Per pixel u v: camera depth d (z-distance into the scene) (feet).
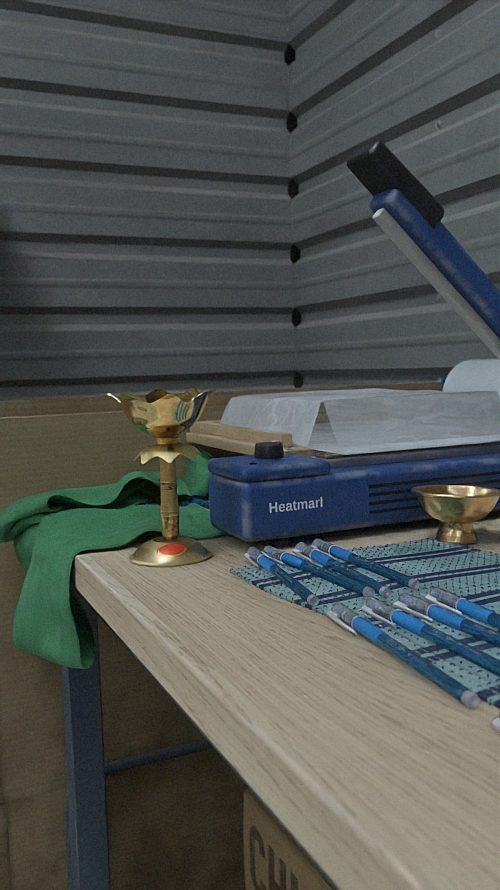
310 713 1.223
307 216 6.091
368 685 1.321
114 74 5.672
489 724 1.170
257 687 1.327
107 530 2.610
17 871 3.518
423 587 1.850
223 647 1.520
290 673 1.383
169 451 2.157
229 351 6.189
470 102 4.466
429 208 2.507
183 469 3.659
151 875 3.788
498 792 0.988
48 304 5.606
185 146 5.920
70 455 3.438
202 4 5.891
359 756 1.086
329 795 0.993
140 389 5.991
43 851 3.557
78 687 3.152
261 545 2.368
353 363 5.650
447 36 4.519
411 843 0.890
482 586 1.844
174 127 5.882
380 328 5.313
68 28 5.580
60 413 3.524
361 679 1.347
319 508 2.349
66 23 5.572
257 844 3.388
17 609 2.788
